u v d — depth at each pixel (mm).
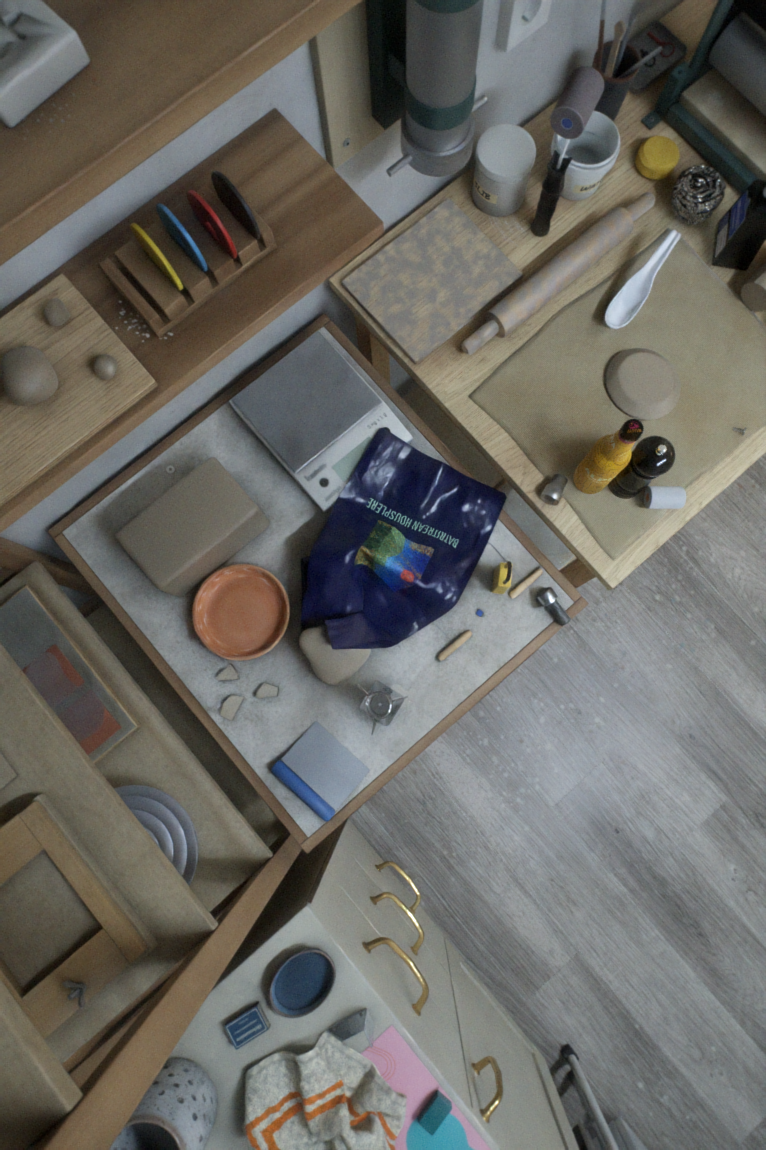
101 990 710
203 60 438
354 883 1350
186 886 749
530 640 1121
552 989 1762
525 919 1788
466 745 1857
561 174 1004
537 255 1140
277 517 1153
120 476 1165
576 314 1122
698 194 1094
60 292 748
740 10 1055
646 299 1126
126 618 1127
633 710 1871
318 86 809
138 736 1078
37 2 419
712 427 1091
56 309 723
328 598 1067
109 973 701
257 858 1049
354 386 1138
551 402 1098
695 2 1215
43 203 425
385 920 1346
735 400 1098
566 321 1120
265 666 1114
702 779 1843
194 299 742
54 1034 703
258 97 772
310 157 786
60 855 719
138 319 756
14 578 1117
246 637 1113
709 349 1113
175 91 435
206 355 749
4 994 438
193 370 747
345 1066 953
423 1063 959
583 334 1116
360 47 793
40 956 715
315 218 774
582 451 1084
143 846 746
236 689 1109
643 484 1011
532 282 1079
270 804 1082
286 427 1127
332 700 1106
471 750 1855
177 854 993
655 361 1084
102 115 432
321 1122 910
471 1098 1030
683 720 1867
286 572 1138
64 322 736
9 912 722
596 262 1138
